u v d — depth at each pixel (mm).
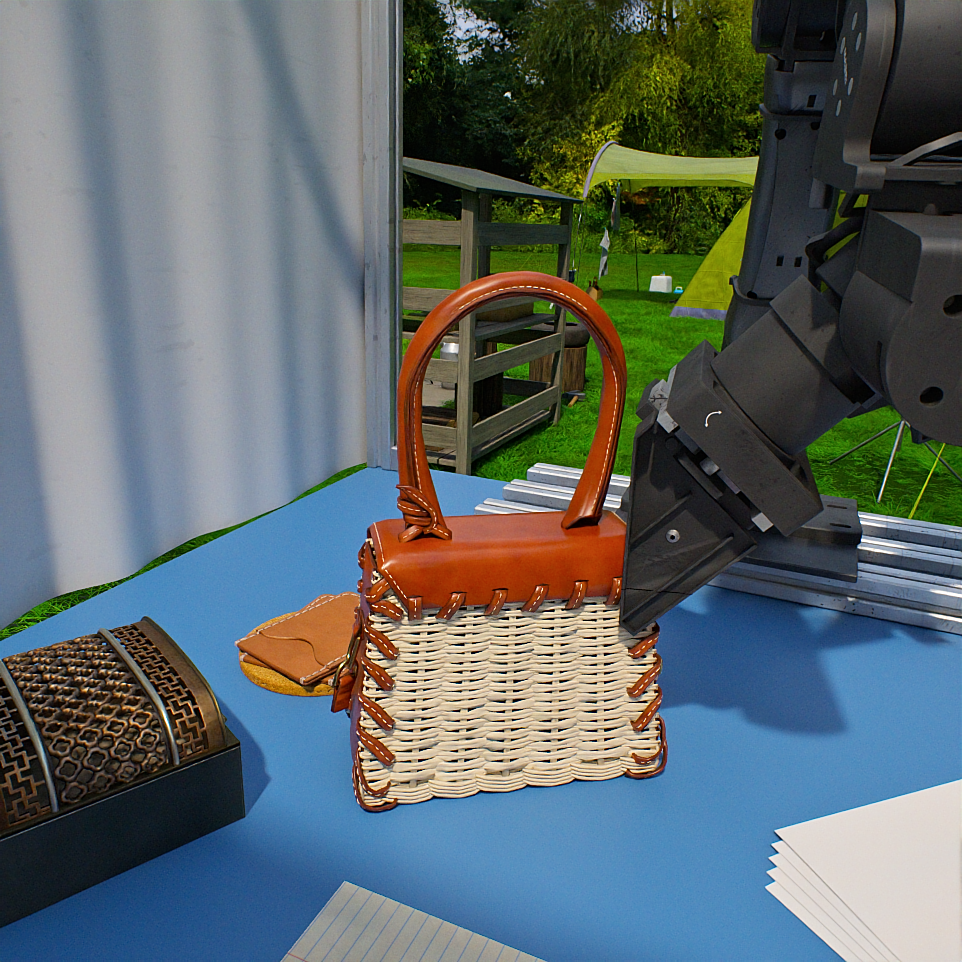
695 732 443
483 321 3835
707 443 320
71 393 548
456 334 3360
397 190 812
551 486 753
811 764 419
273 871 339
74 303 536
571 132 31427
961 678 506
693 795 393
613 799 389
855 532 617
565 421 4485
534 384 4410
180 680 389
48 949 300
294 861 345
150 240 595
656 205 34967
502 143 32133
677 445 341
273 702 457
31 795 306
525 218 32905
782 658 523
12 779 387
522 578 364
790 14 470
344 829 364
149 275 599
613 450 376
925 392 259
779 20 476
